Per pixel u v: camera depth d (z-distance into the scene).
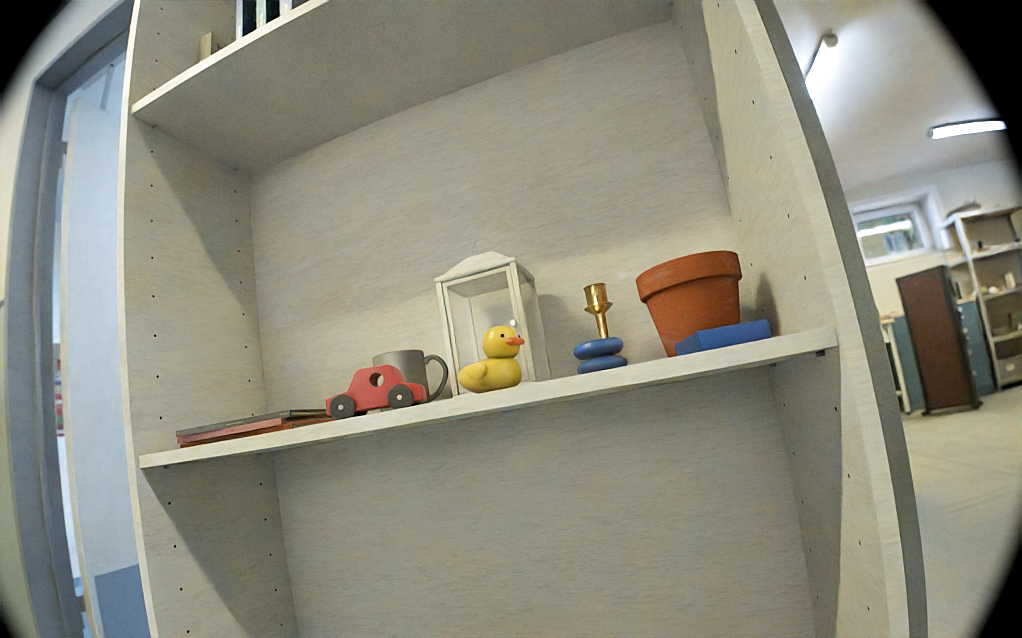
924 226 4.826
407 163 0.862
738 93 0.516
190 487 0.722
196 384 0.772
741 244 0.672
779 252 0.512
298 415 0.640
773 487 0.646
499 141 0.810
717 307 0.560
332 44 0.682
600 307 0.655
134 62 0.733
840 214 0.657
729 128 0.590
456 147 0.834
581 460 0.730
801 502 0.607
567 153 0.772
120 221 0.691
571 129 0.773
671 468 0.690
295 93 0.770
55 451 1.390
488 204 0.808
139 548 0.629
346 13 0.631
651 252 0.721
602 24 0.730
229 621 0.729
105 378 1.576
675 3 0.683
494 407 0.490
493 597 0.756
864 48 2.533
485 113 0.822
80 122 1.587
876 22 2.290
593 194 0.754
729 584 0.653
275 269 0.937
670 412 0.696
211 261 0.850
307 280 0.911
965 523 1.385
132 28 0.741
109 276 1.653
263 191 0.964
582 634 0.709
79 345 1.501
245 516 0.813
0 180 1.431
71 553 2.637
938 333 3.612
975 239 4.448
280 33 0.640
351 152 0.903
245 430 0.633
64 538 1.354
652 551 0.689
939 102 3.164
